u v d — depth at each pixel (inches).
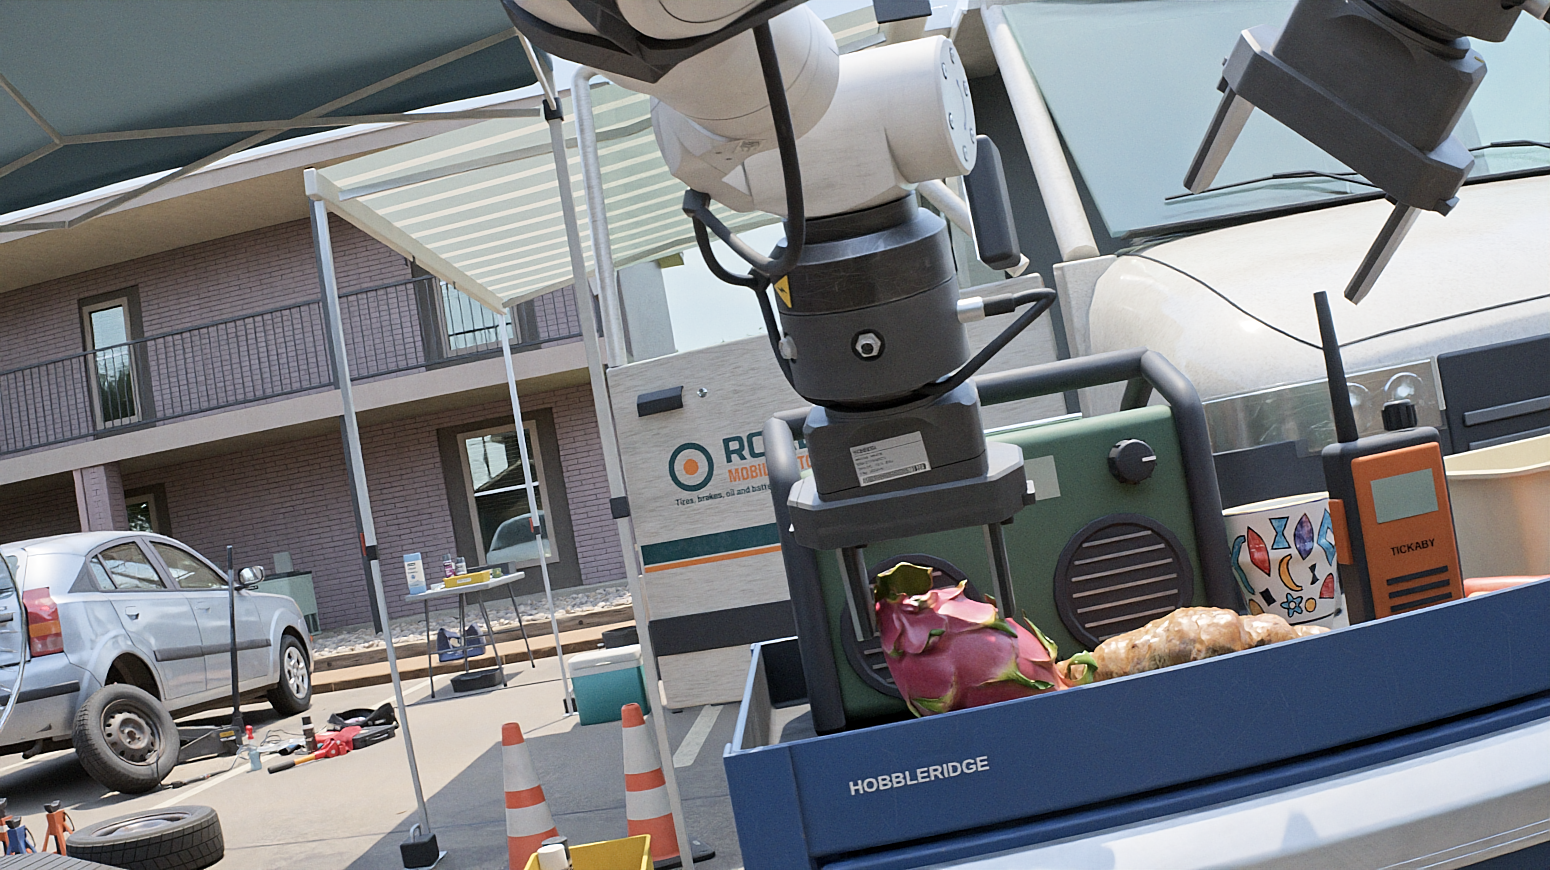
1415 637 21.77
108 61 128.06
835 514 24.93
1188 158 175.24
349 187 171.82
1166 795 21.89
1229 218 115.74
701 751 204.09
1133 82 175.77
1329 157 170.53
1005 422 124.00
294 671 363.00
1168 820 21.18
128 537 297.20
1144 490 31.43
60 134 135.50
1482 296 86.57
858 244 22.70
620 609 456.42
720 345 133.21
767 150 20.68
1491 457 36.73
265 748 285.57
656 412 134.31
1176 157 175.27
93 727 239.94
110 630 264.14
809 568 31.09
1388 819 20.40
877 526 24.90
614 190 209.43
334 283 162.75
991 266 116.73
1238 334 89.41
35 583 251.73
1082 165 175.41
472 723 282.63
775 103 16.72
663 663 135.93
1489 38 18.61
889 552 31.47
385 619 160.71
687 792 175.06
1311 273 94.12
